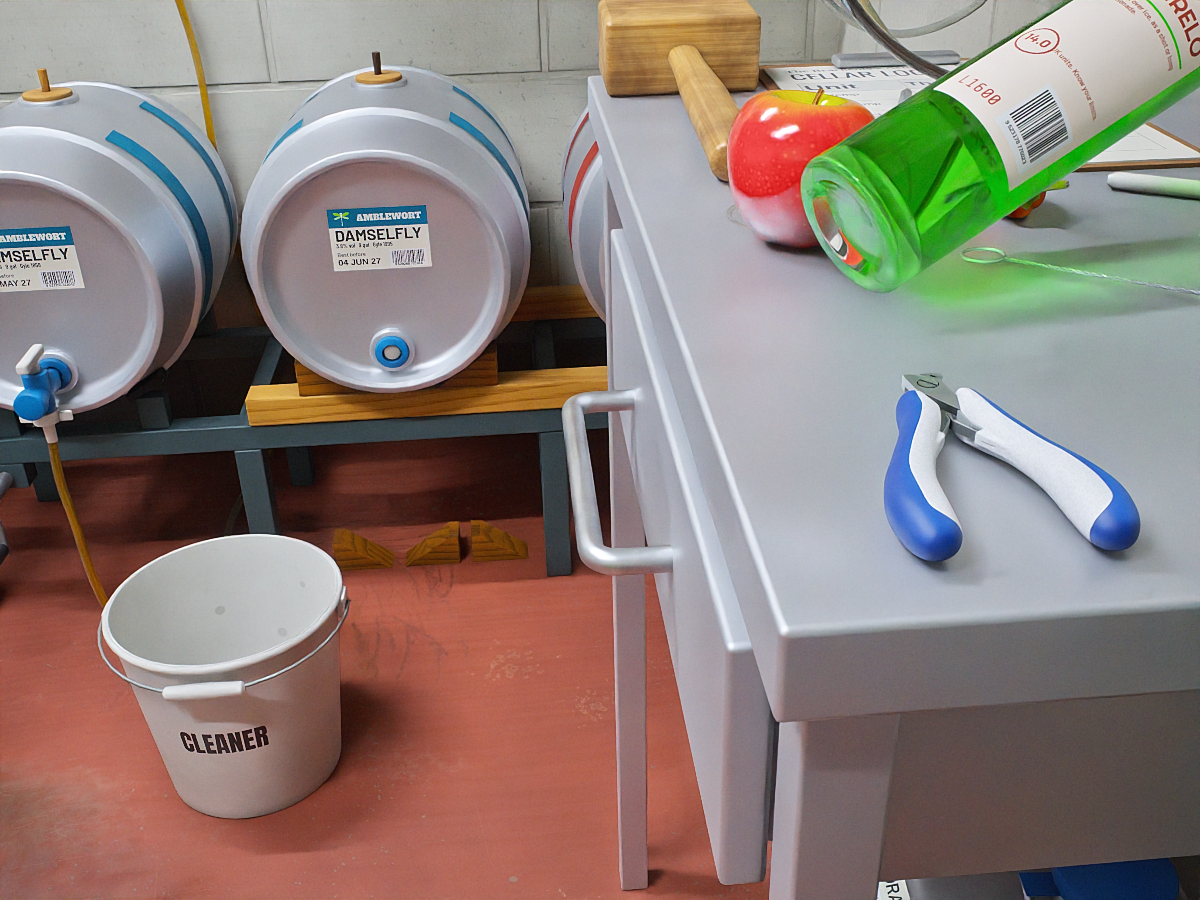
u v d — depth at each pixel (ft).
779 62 6.836
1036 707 1.382
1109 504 1.194
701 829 4.820
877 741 1.213
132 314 5.411
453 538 6.422
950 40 5.092
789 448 1.418
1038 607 1.139
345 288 5.435
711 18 2.918
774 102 1.905
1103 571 1.187
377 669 5.732
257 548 5.215
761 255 1.991
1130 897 2.409
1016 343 1.663
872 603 1.150
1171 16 1.764
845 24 6.636
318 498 7.128
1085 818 1.475
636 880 4.542
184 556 5.127
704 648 1.482
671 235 2.088
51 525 6.930
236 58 6.570
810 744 1.207
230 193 6.310
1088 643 1.154
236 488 7.251
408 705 5.508
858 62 3.163
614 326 2.580
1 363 5.468
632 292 2.217
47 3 6.356
